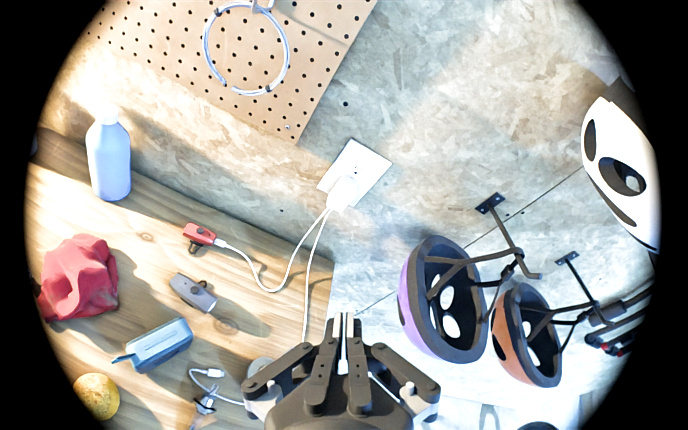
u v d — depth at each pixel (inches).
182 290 18.27
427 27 13.44
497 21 12.68
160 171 22.84
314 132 18.65
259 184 22.61
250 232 25.37
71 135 20.90
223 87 16.14
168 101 18.04
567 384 54.62
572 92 14.40
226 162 21.37
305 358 7.62
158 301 18.23
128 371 14.98
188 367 16.95
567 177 18.56
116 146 16.81
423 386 6.34
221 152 20.73
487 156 18.30
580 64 13.22
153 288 18.52
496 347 24.91
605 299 28.91
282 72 13.30
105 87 17.52
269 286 23.32
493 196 20.47
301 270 25.86
